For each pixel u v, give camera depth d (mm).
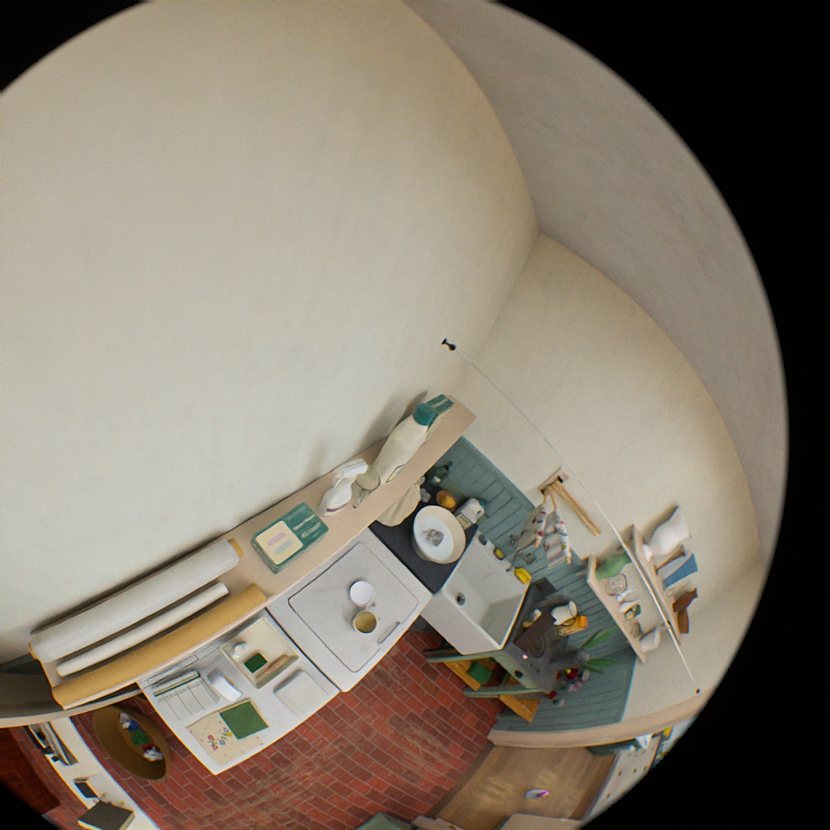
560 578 1169
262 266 246
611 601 743
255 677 787
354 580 1187
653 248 161
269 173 167
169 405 289
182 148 107
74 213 91
